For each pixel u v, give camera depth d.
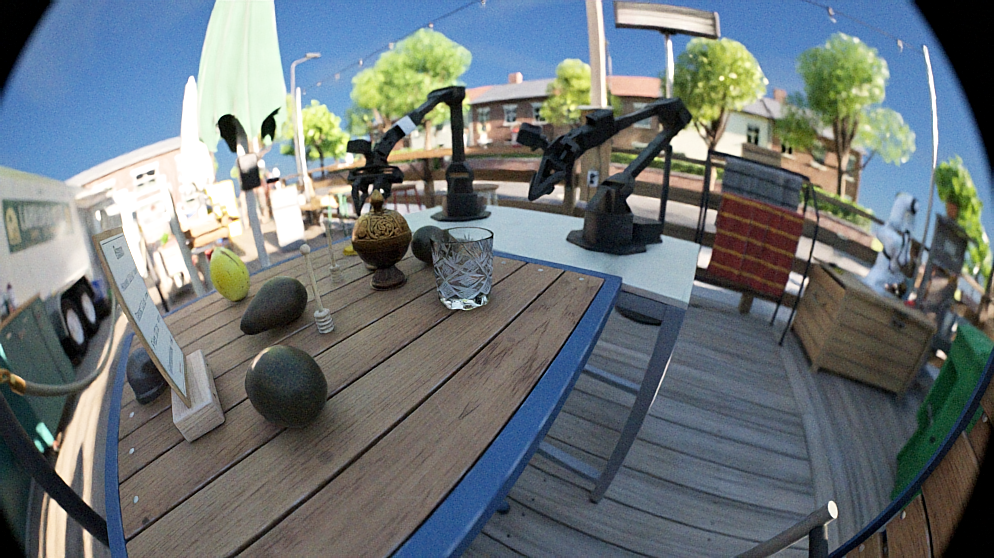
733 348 1.374
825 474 0.522
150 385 0.191
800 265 1.327
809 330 1.165
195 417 0.166
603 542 0.635
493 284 0.447
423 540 0.133
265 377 0.161
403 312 0.375
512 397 0.240
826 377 0.970
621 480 0.818
